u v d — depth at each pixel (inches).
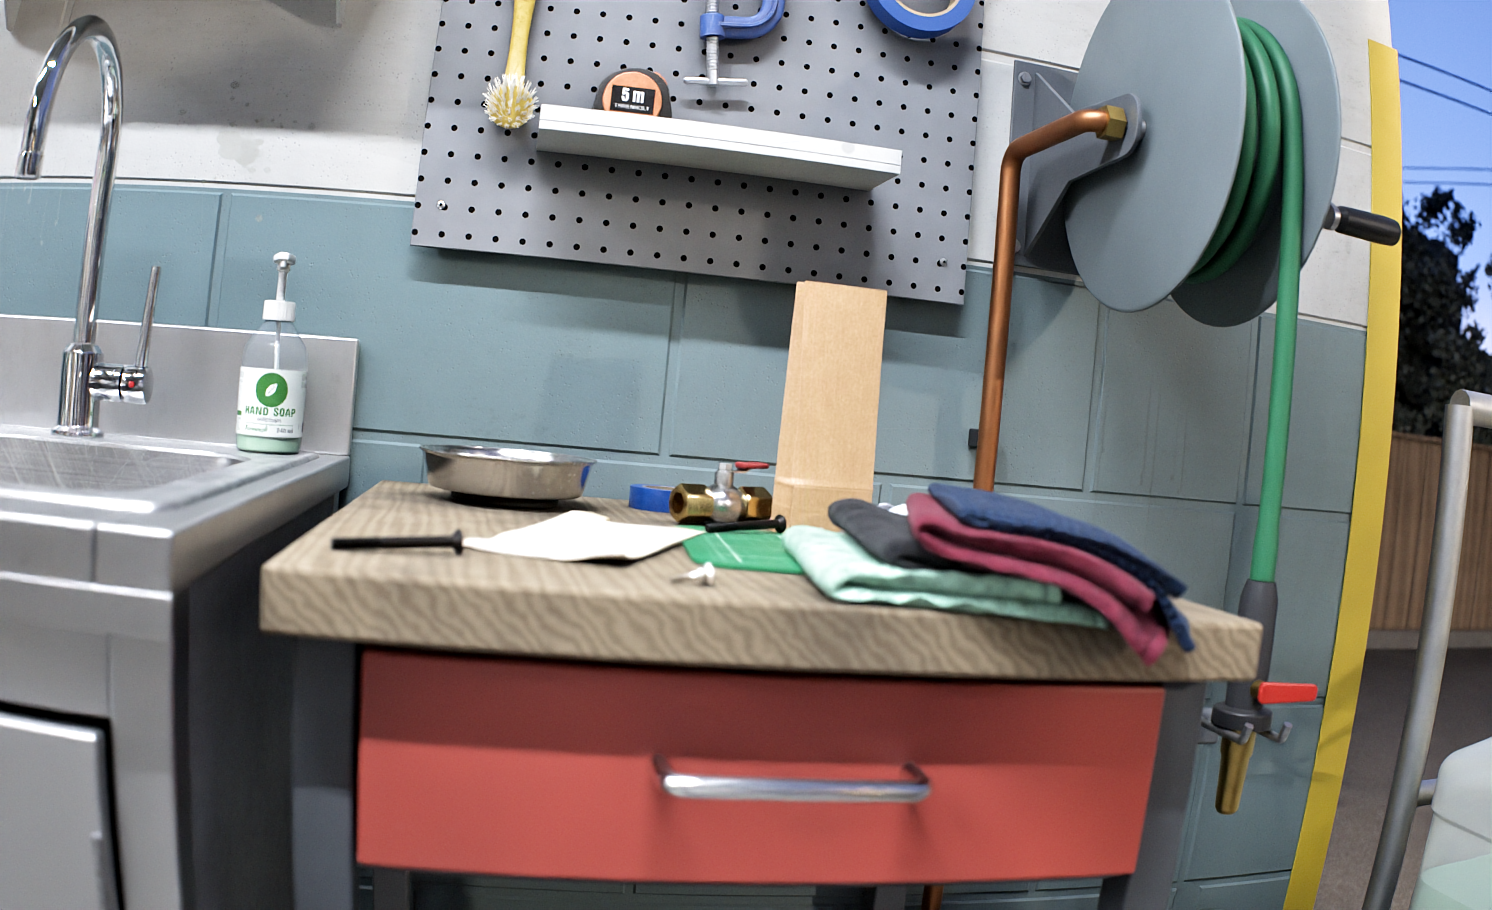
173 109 41.06
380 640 22.55
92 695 20.26
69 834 19.60
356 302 43.01
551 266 44.33
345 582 22.34
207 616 23.47
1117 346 48.93
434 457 37.07
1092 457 49.13
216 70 41.28
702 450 45.87
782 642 24.07
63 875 19.59
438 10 42.81
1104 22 42.80
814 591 25.92
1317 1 50.14
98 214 36.97
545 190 43.15
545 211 43.21
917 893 48.83
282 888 33.08
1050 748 26.35
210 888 23.57
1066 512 48.94
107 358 40.62
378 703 23.44
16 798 19.33
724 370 45.84
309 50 41.96
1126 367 49.07
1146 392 49.33
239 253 42.00
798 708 25.13
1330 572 51.90
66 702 20.15
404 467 43.76
